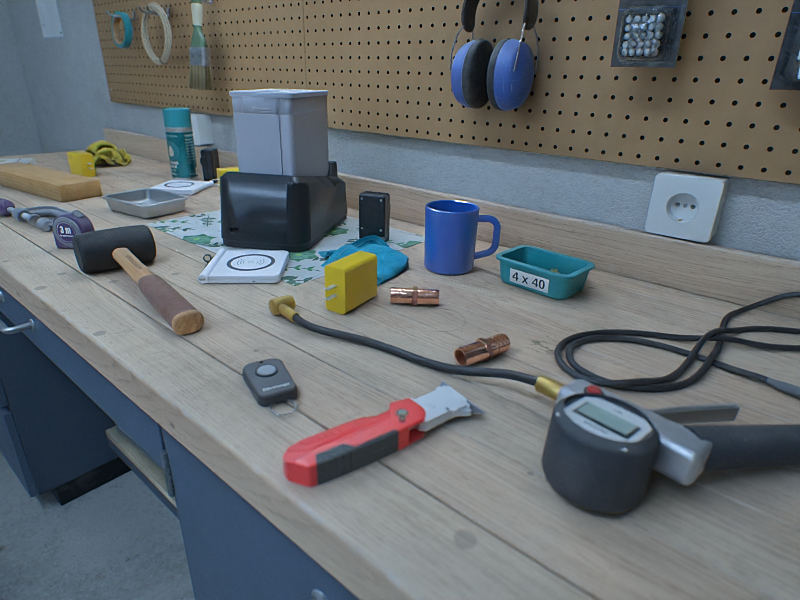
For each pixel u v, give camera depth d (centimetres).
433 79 92.3
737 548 33.0
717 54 64.5
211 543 54.6
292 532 37.3
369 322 61.6
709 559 32.2
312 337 57.8
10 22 226.1
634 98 72.0
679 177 69.2
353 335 56.4
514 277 72.1
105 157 149.8
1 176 123.3
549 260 75.3
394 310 64.8
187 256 81.7
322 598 40.4
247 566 49.6
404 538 33.1
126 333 57.6
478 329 60.5
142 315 61.8
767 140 63.7
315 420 44.2
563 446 34.8
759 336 60.6
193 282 71.7
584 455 33.6
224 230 85.1
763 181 67.1
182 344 55.6
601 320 63.6
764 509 36.0
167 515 147.5
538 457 40.4
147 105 163.0
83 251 70.8
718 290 70.1
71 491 150.6
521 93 76.3
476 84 79.3
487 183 93.9
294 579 43.4
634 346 57.6
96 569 131.2
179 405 45.6
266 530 44.2
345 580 34.2
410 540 32.9
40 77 222.1
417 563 31.4
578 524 34.4
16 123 237.5
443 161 98.8
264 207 82.4
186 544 60.5
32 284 69.7
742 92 64.0
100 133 198.2
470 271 78.4
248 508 45.4
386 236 89.4
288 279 73.4
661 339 59.3
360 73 102.8
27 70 229.9
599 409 36.8
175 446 53.2
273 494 37.6
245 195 82.5
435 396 45.2
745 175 66.2
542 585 30.2
